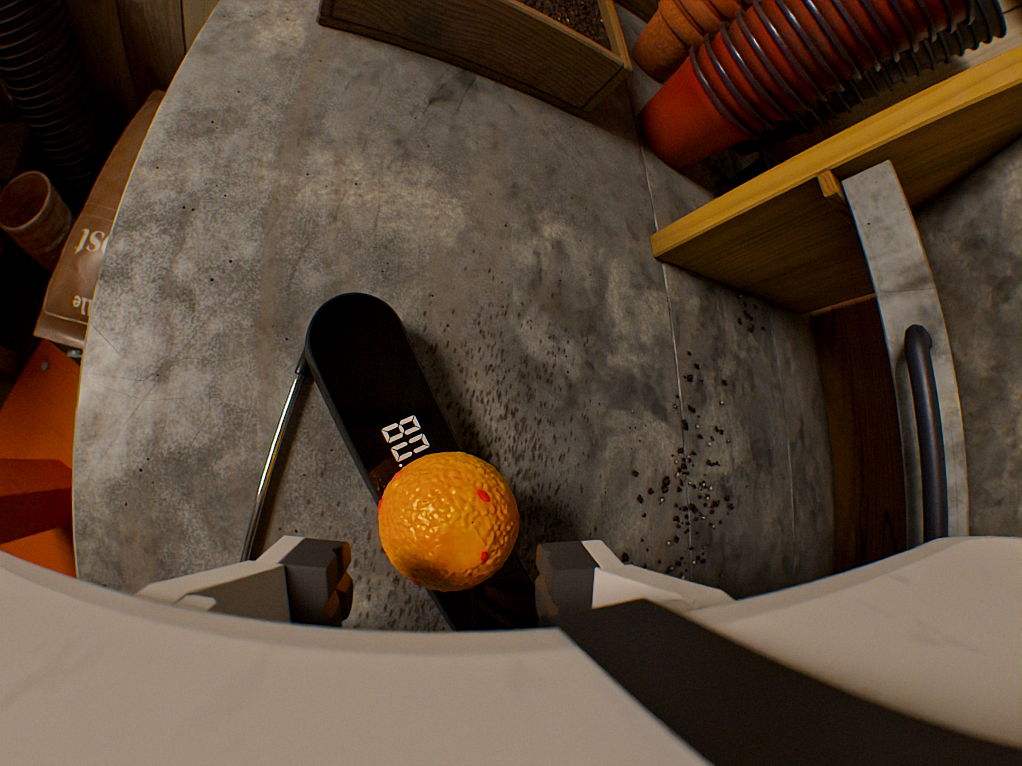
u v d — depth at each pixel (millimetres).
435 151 196
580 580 73
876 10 140
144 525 104
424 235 184
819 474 375
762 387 328
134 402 109
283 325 144
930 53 209
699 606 55
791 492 333
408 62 197
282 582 62
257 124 147
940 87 110
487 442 182
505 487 123
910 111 125
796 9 170
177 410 118
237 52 144
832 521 383
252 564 61
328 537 139
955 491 120
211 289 131
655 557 224
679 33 283
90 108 442
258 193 145
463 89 214
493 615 148
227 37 141
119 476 102
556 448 201
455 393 179
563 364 213
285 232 150
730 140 270
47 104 337
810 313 435
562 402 209
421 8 171
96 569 90
